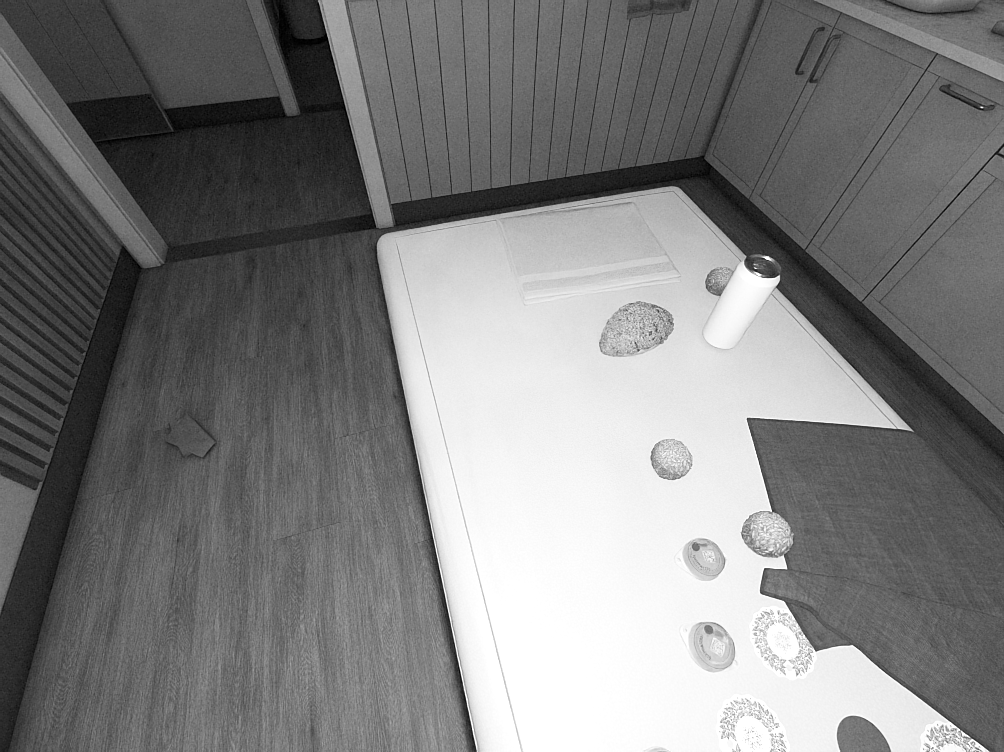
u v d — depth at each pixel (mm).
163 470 1339
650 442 619
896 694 448
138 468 1341
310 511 1272
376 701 1011
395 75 1607
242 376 1553
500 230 894
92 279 1549
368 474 1342
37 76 1382
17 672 1002
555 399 658
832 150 1640
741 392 670
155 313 1728
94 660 1047
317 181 2307
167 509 1268
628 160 2180
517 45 1647
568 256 840
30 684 1016
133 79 2350
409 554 1206
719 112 2129
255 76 2548
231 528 1239
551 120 1909
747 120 1975
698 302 786
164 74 2419
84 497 1284
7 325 1188
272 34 2424
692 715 436
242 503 1282
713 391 671
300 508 1276
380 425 1444
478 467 593
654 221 931
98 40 2194
